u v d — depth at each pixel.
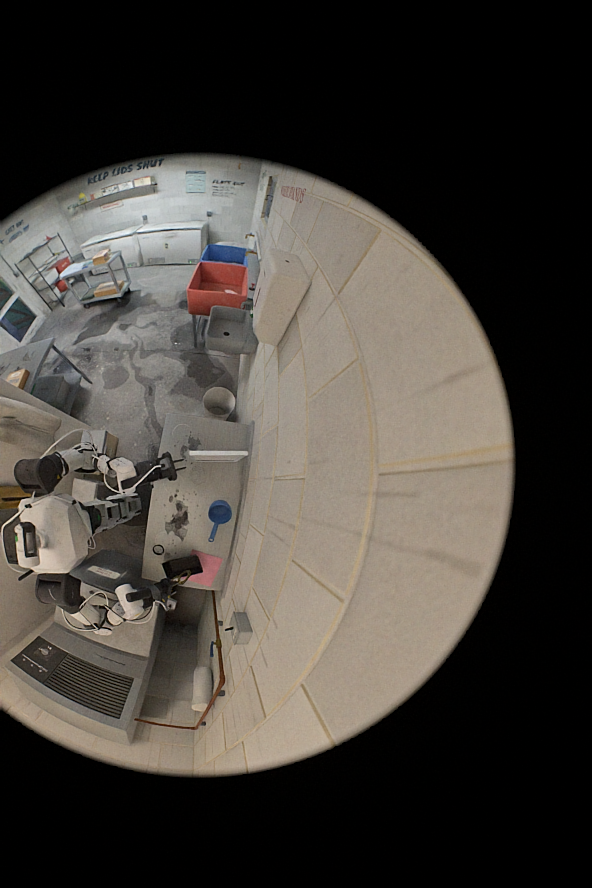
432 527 0.081
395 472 0.148
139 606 0.488
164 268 2.226
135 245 1.721
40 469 0.425
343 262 0.156
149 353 1.972
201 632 1.279
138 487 1.638
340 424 0.272
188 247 1.817
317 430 0.352
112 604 0.904
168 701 0.598
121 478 0.609
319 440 0.342
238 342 1.046
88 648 0.657
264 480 0.674
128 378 1.938
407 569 0.095
